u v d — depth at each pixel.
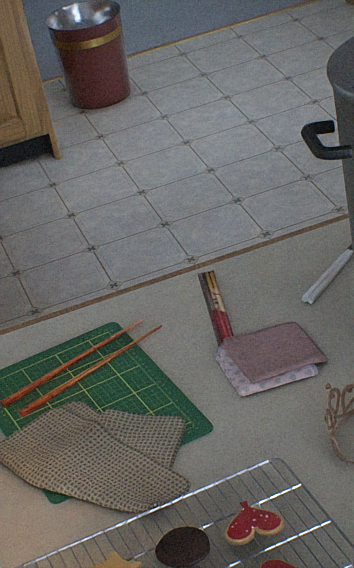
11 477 1.630
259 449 1.595
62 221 4.044
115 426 1.659
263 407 1.660
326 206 3.854
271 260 1.941
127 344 1.819
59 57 4.611
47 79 4.959
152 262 3.759
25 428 1.692
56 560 1.496
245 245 3.750
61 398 1.742
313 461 1.561
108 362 1.792
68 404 1.724
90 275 3.757
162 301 1.899
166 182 4.139
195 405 1.687
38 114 4.275
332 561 1.423
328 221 2.004
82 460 1.614
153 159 4.283
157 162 4.261
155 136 4.419
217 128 4.391
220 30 5.077
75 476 1.586
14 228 4.059
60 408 1.715
